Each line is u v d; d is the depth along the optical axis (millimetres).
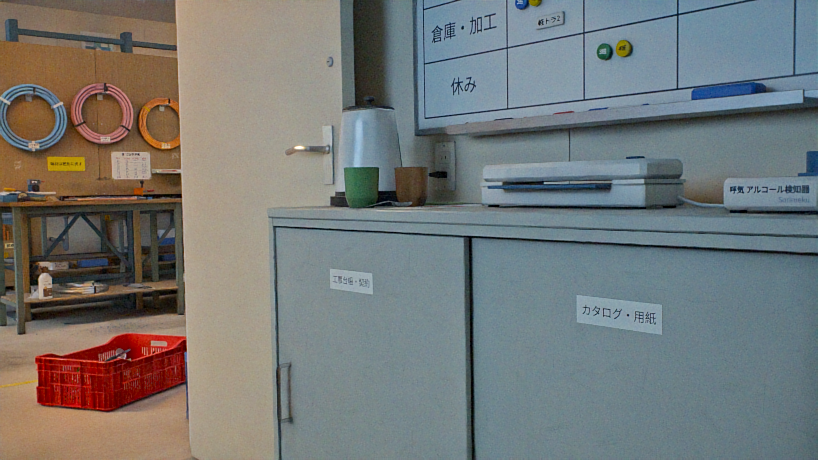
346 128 1775
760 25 1365
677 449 1061
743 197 1019
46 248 7687
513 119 1697
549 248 1210
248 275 2430
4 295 5644
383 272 1490
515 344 1273
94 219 8527
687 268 1038
